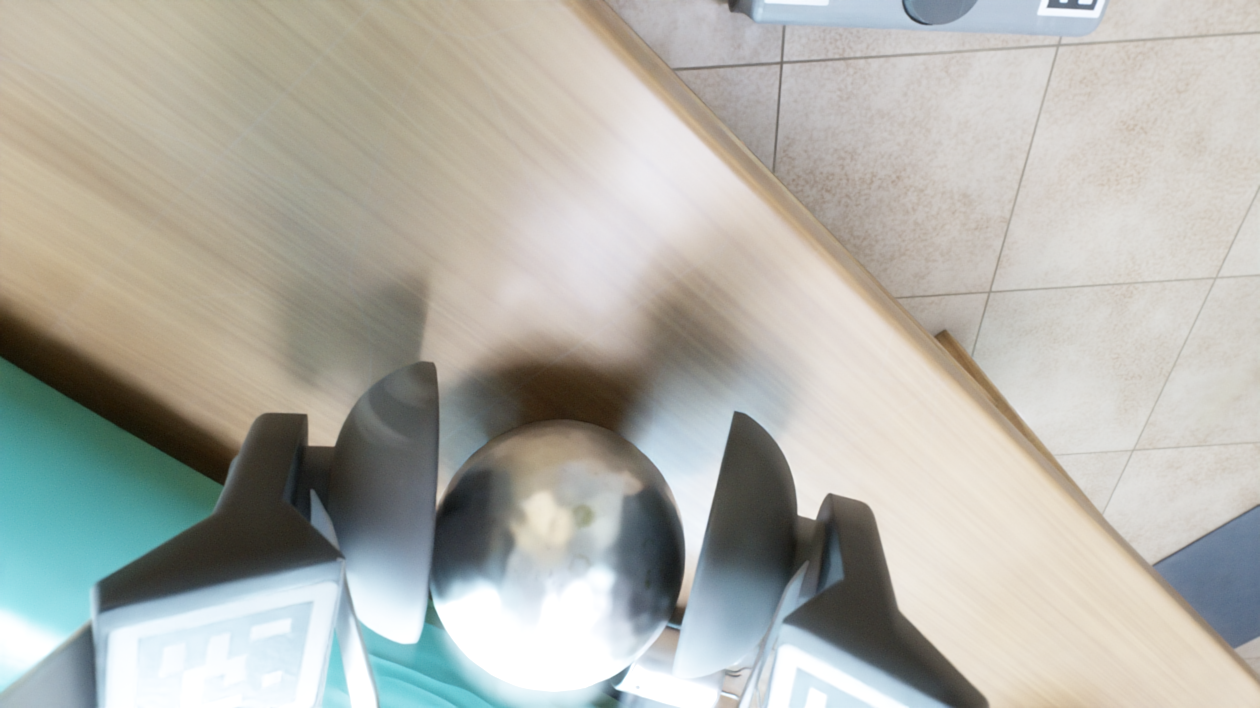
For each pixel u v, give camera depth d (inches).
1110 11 31.21
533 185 4.02
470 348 4.63
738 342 4.68
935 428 5.16
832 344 4.71
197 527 2.60
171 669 2.39
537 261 4.29
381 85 3.69
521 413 4.95
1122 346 41.52
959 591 6.25
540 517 3.77
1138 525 50.46
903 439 5.21
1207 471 47.62
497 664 3.91
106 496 4.21
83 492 4.13
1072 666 6.98
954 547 5.91
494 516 3.83
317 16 3.50
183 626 2.33
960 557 5.99
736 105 32.93
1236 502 49.46
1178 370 42.67
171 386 4.72
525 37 3.58
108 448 4.33
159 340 4.51
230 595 2.38
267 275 4.28
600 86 3.73
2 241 4.10
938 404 5.03
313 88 3.69
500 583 3.72
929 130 33.91
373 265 4.27
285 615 2.56
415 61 3.63
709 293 4.46
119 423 4.88
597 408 4.95
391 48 3.59
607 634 3.80
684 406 4.96
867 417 5.08
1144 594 6.37
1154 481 47.99
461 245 4.21
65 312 4.38
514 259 4.28
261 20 3.50
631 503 3.97
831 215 36.21
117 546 4.19
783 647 2.78
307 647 2.70
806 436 5.16
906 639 2.75
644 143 3.91
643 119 3.83
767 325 4.61
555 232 4.19
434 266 4.29
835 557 3.43
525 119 3.81
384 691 4.99
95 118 3.73
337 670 4.83
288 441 3.39
